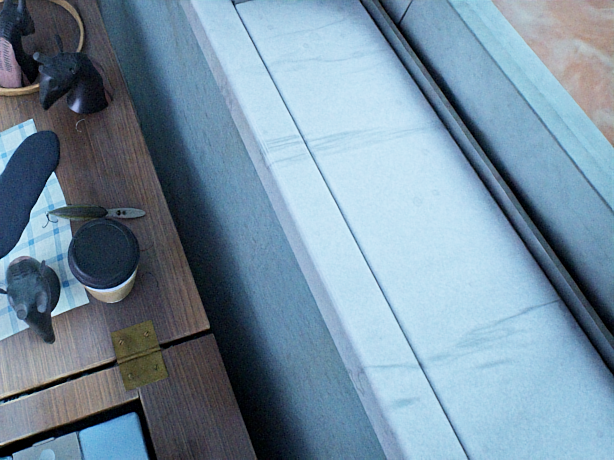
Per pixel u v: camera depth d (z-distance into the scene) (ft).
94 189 2.131
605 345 0.934
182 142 2.487
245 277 2.012
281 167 1.131
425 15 1.189
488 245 1.043
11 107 2.327
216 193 2.104
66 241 2.024
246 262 1.939
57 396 1.767
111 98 2.331
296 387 1.745
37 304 1.600
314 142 1.160
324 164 1.133
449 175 1.117
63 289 1.937
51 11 2.594
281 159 1.141
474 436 0.886
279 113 1.197
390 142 1.157
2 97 2.353
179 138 2.531
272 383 2.043
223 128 1.766
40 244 2.022
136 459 1.658
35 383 1.789
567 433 0.886
